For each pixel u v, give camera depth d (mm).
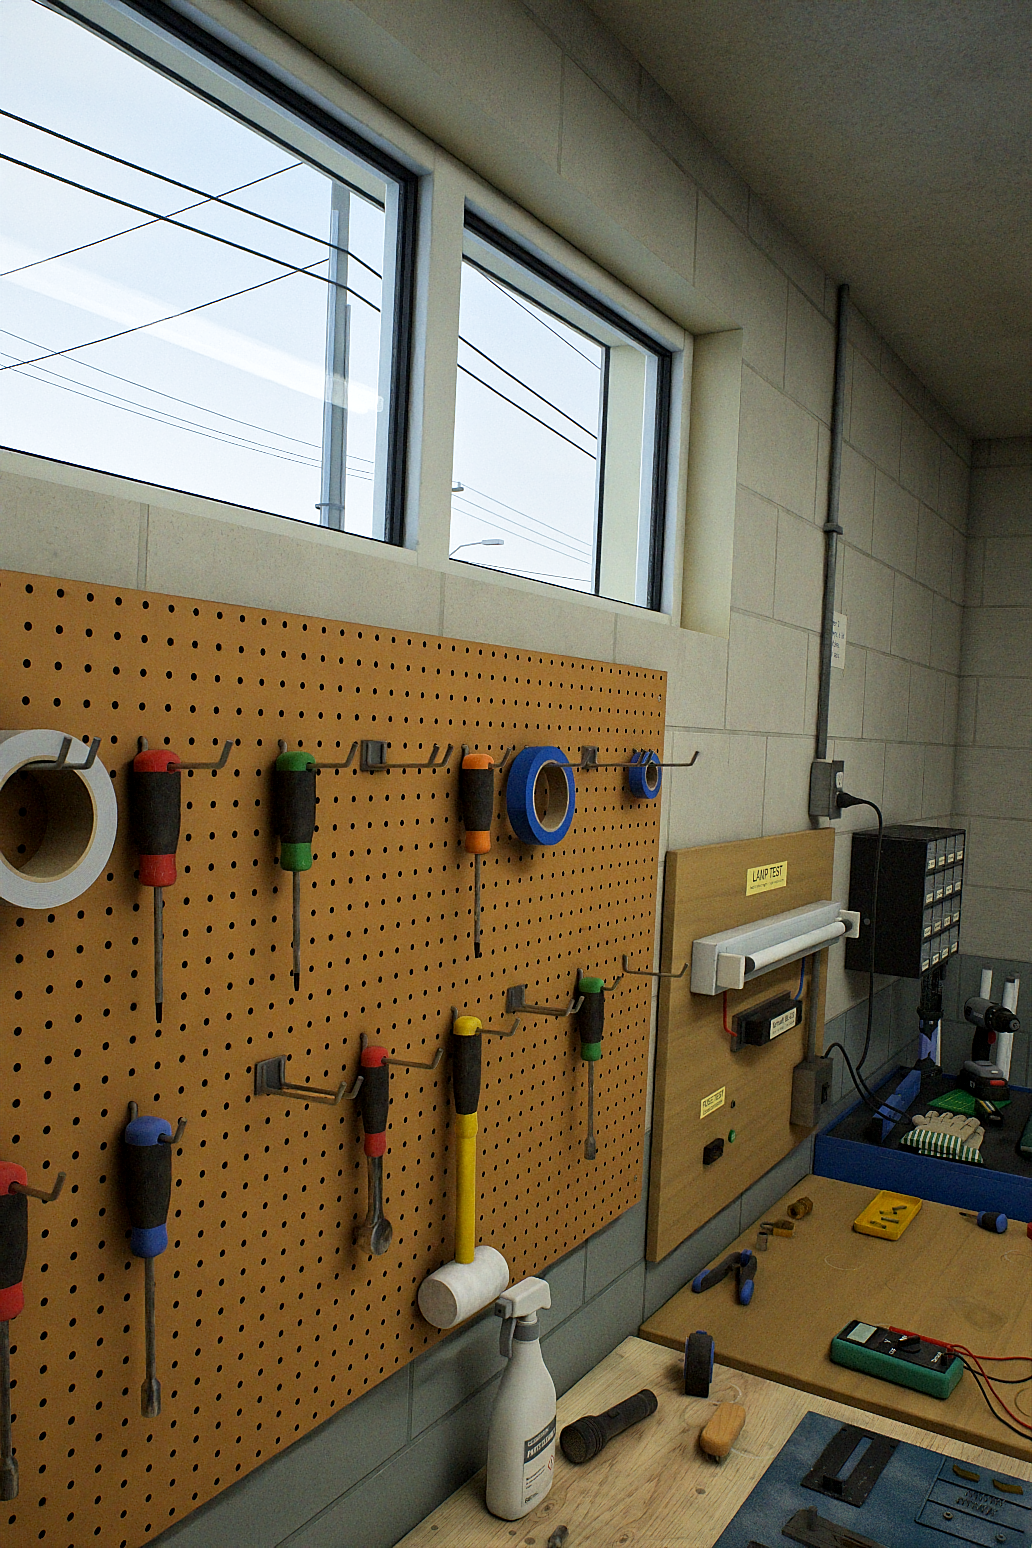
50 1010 849
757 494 2018
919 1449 1494
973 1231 2203
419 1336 1266
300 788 1011
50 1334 862
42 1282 854
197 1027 971
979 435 3375
